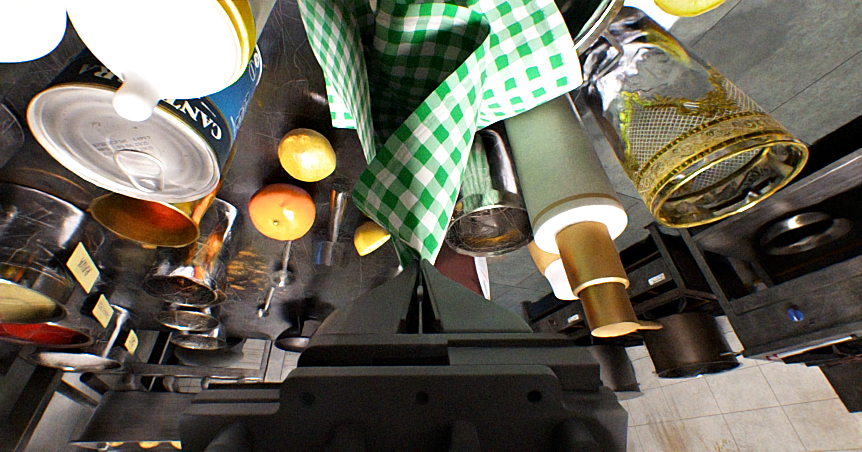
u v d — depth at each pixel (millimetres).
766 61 1231
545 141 242
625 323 182
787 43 1180
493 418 64
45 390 695
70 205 401
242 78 241
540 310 3095
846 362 1506
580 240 208
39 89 290
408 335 78
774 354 1457
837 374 1662
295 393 63
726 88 183
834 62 1243
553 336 78
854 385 1608
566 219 212
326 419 64
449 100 181
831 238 1669
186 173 218
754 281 2024
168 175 219
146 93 140
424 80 223
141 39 137
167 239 299
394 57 204
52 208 386
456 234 324
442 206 182
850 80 1306
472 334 79
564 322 2473
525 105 244
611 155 1577
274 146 348
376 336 78
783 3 1075
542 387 63
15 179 372
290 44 267
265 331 780
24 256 355
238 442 60
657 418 2374
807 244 1737
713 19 1107
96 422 743
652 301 1930
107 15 132
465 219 343
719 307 2182
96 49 142
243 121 323
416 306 129
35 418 676
